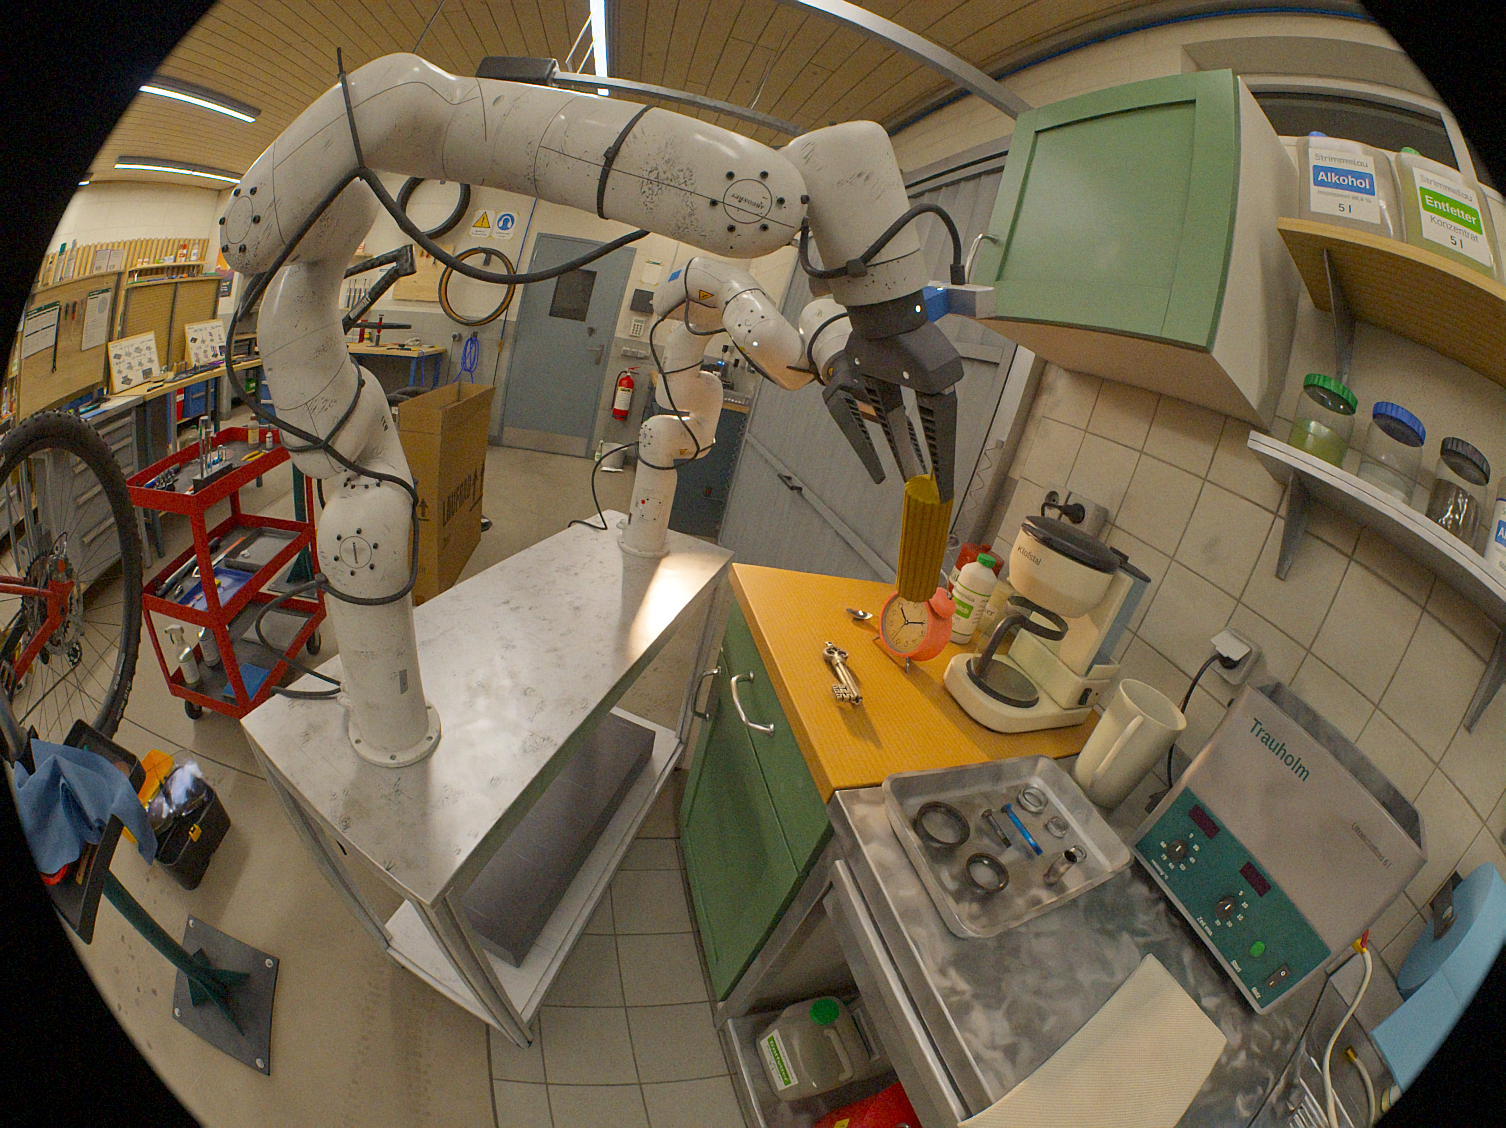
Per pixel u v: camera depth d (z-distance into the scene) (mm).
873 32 574
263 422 2642
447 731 503
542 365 3979
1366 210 173
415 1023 537
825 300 639
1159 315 454
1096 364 757
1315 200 248
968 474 1176
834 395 547
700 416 1087
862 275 300
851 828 450
